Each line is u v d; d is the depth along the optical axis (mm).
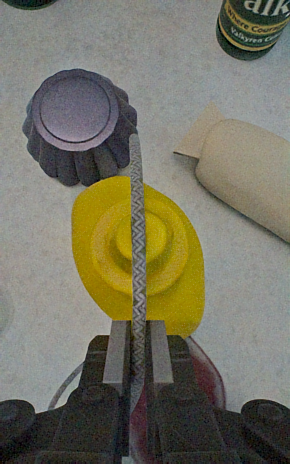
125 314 159
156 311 159
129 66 347
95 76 291
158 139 334
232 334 304
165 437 74
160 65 347
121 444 90
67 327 302
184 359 110
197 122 309
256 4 285
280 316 307
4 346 298
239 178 279
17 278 308
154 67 347
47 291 307
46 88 289
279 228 289
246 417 80
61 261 311
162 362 102
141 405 291
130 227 123
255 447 76
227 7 311
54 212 319
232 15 310
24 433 77
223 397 294
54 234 316
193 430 76
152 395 94
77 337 300
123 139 299
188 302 164
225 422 85
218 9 360
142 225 118
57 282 308
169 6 359
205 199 324
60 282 308
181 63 348
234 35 324
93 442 73
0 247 313
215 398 293
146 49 350
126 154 307
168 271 140
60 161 292
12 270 309
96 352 114
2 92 339
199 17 358
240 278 312
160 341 112
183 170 329
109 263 140
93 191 179
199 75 346
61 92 288
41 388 293
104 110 286
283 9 289
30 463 77
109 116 286
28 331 300
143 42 351
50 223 317
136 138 151
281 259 316
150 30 354
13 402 85
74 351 298
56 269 310
